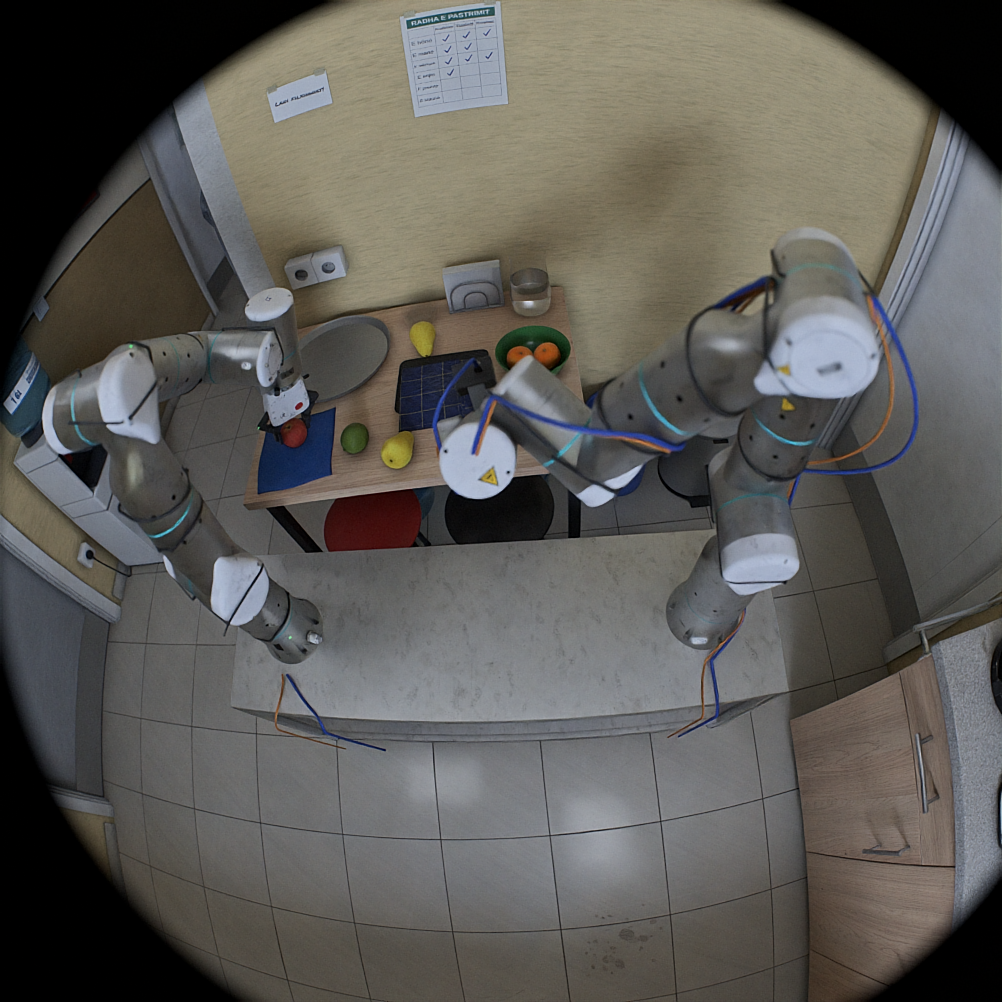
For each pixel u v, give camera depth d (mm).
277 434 1053
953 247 949
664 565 1134
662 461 1864
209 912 1137
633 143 980
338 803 1412
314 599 1117
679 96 851
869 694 978
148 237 1751
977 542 1117
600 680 1023
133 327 1804
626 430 584
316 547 1376
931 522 1349
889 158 907
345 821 1383
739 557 699
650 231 1226
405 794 1436
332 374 1231
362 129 857
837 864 1009
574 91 844
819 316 361
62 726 1174
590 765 1476
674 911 1229
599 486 688
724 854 1310
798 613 1671
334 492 1070
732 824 1356
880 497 1650
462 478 664
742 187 1085
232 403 2244
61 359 1278
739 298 481
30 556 1127
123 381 400
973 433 1086
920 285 1169
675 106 878
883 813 849
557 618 1087
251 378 769
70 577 1380
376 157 937
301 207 1009
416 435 1124
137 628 1685
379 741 1517
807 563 1757
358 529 1351
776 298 425
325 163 914
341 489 1066
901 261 1153
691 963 1124
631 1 610
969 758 600
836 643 1611
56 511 1321
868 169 961
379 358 1246
